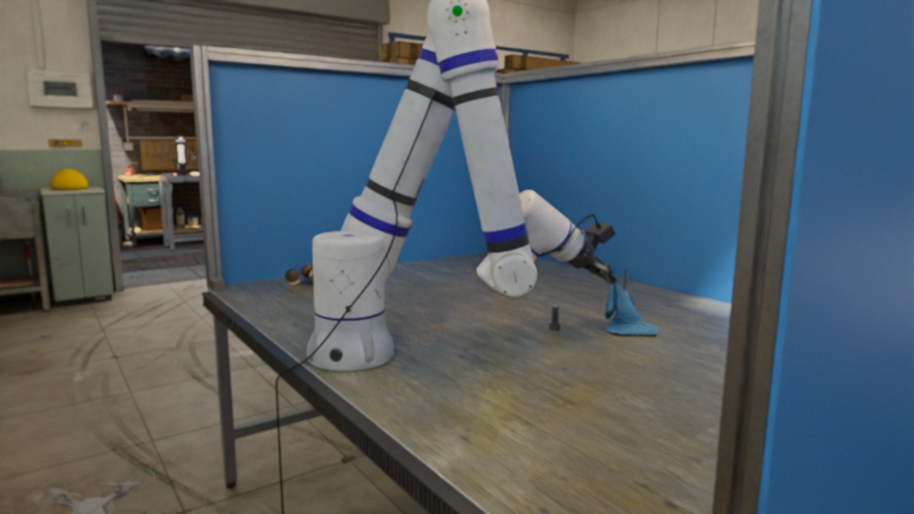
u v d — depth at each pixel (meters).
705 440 1.018
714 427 1.065
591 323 1.674
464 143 1.325
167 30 4.884
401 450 0.984
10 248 4.559
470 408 1.134
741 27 5.868
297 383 1.308
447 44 1.254
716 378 1.288
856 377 0.562
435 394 1.196
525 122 2.579
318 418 2.714
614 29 7.090
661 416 1.106
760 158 0.467
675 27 6.444
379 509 2.046
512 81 2.562
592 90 2.262
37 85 4.443
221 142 2.011
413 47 2.967
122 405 2.833
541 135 2.508
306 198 2.212
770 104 0.461
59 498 1.963
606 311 1.623
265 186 2.119
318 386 1.238
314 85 2.165
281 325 1.636
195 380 3.134
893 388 0.624
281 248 2.186
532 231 1.467
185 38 4.973
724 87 1.840
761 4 0.455
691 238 1.983
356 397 1.179
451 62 1.260
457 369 1.328
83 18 4.608
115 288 4.968
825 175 0.465
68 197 4.369
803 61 0.435
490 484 0.882
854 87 0.471
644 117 2.086
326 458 2.373
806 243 0.464
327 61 2.139
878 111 0.503
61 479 2.024
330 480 2.219
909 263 0.597
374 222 1.445
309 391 1.257
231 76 1.998
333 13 5.495
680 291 2.037
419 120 1.413
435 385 1.240
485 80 1.277
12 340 3.736
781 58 0.456
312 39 5.586
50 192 4.294
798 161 0.444
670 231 2.046
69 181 4.444
